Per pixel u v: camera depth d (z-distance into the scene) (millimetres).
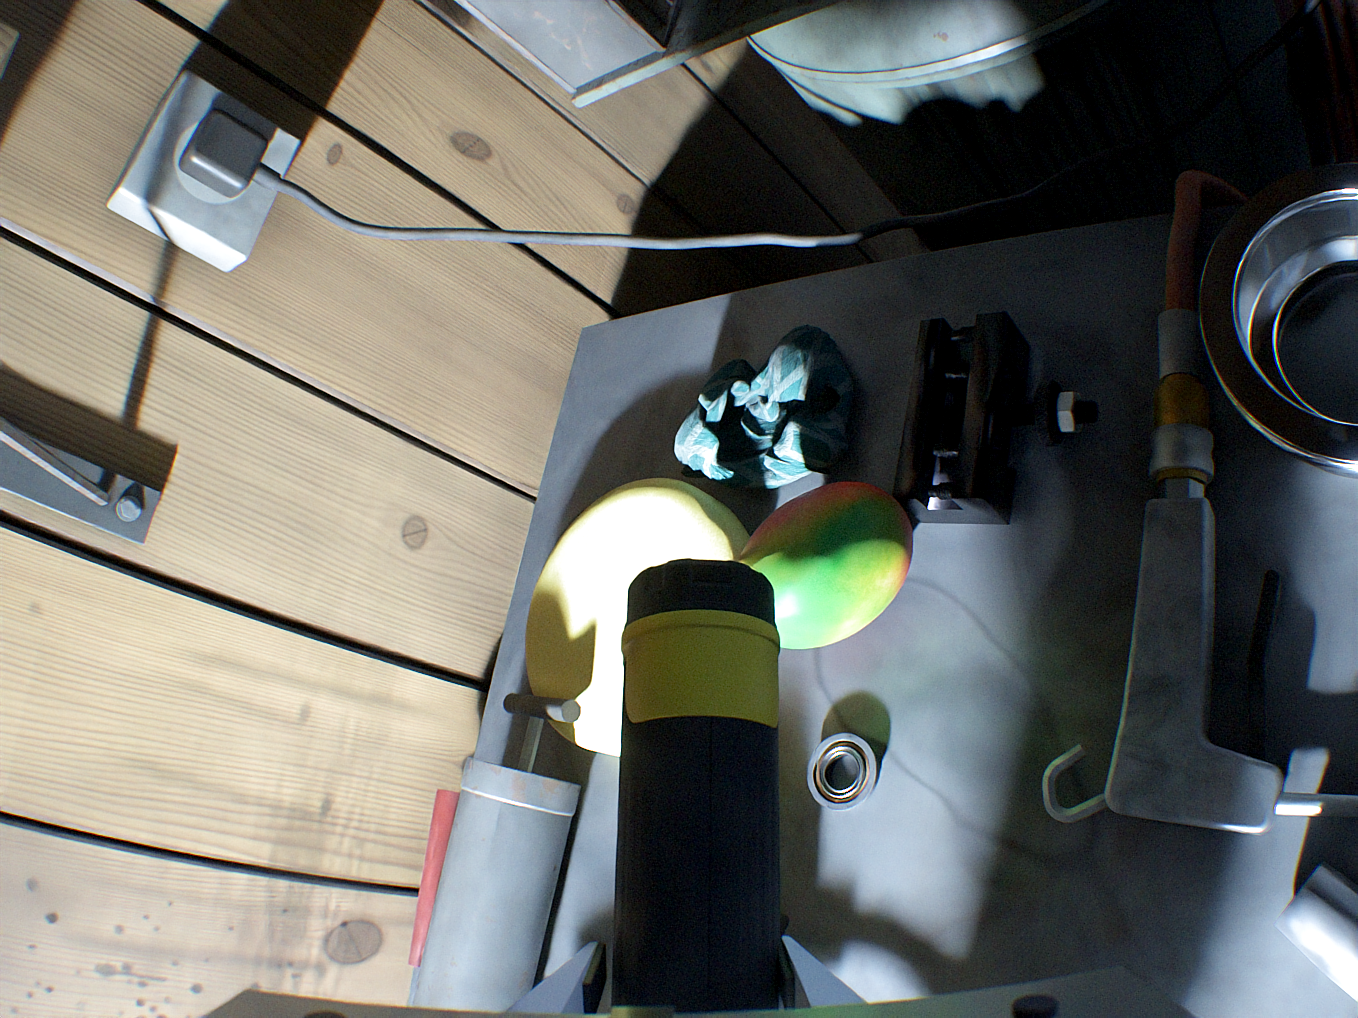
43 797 382
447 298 589
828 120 638
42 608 390
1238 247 302
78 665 403
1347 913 222
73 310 404
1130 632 335
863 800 378
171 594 446
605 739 459
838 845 385
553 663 500
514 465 630
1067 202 576
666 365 567
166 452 447
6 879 360
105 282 422
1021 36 452
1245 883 271
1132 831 306
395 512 559
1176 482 321
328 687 517
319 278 516
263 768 481
